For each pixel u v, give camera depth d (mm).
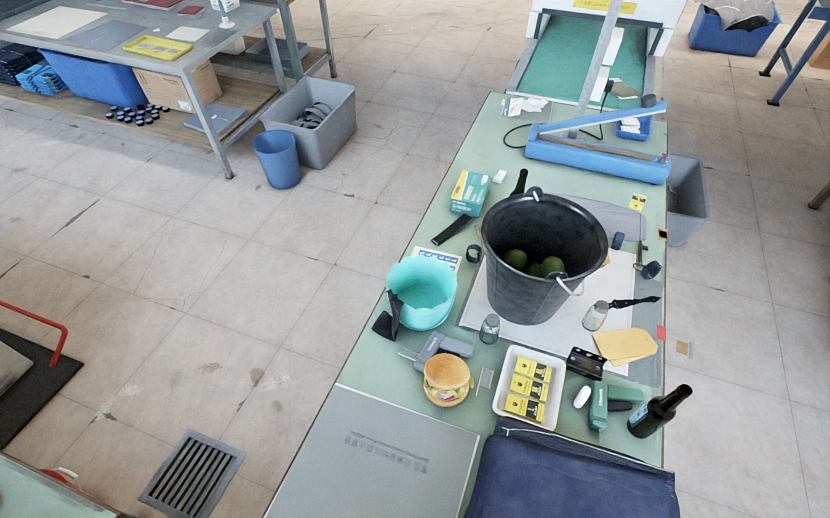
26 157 2950
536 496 812
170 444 1717
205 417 1786
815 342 1991
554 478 830
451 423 1009
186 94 2730
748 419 1765
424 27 4293
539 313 1106
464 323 1184
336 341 2012
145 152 2977
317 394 1846
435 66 3760
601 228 1044
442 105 3345
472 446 970
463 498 908
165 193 2698
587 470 837
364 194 2679
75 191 2716
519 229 1191
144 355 1972
